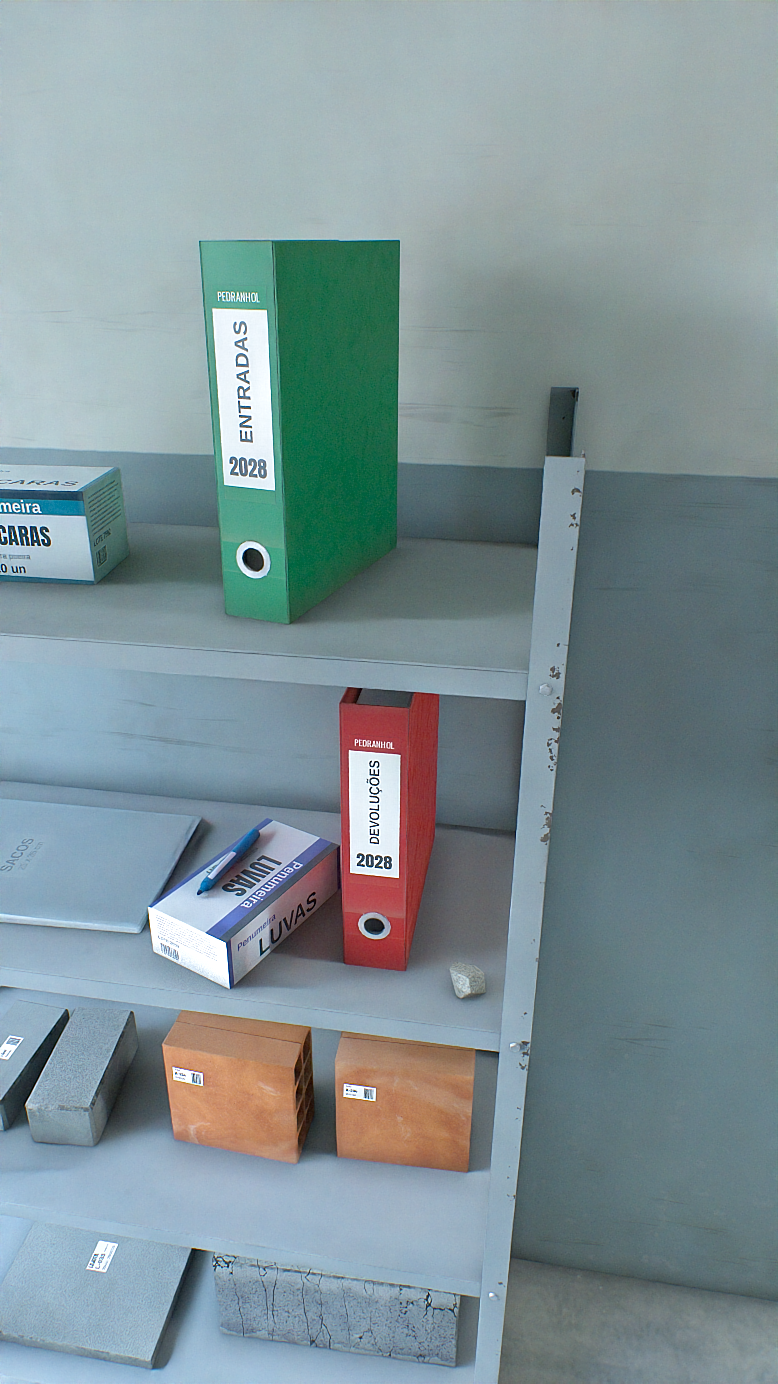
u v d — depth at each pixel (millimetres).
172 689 1413
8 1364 1536
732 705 1274
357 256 950
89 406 1250
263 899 1135
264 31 1038
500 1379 1629
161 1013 1645
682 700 1284
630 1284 1778
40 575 1057
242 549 936
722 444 1137
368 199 1090
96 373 1230
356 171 1080
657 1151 1642
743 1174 1630
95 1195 1333
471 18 1001
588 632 1265
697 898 1412
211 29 1045
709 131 1007
